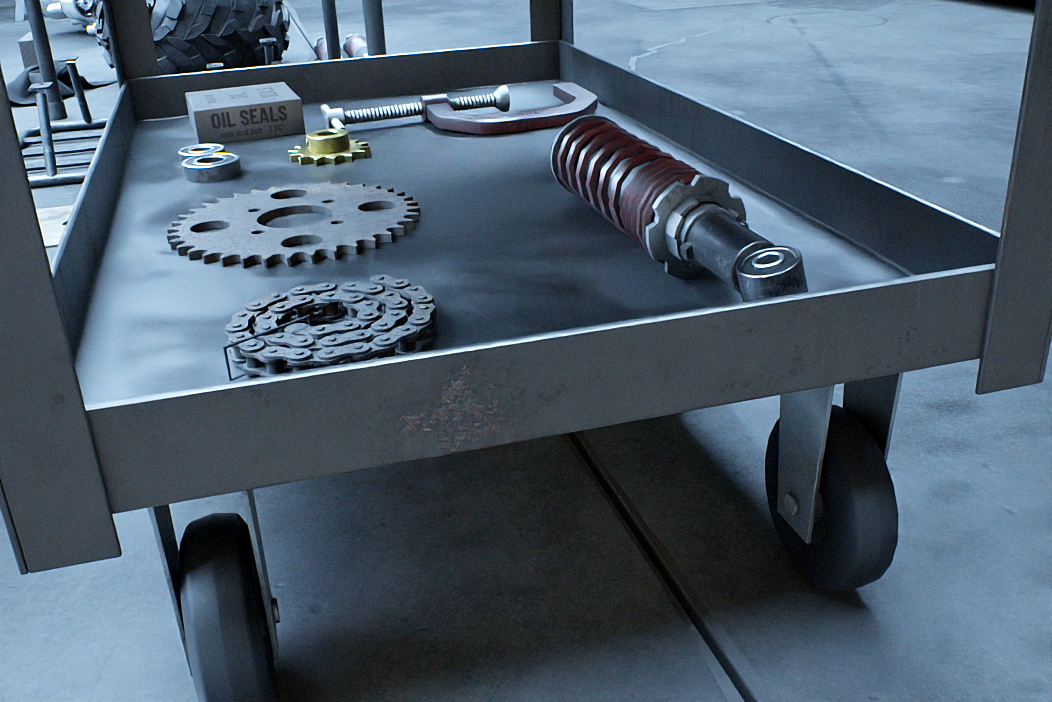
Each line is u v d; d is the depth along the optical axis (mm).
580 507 638
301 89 993
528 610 551
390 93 1018
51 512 357
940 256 509
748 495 642
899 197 534
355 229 622
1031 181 416
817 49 2101
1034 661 499
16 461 347
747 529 609
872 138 1428
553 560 590
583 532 614
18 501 353
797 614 539
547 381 394
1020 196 417
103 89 2037
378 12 1305
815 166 609
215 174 755
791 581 564
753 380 421
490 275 559
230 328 473
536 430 402
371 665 518
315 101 1001
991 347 445
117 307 540
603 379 401
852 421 523
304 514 643
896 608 540
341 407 375
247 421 367
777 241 589
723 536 604
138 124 954
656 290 529
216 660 429
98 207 641
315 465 382
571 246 596
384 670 514
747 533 606
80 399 344
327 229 625
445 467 687
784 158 642
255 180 756
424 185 724
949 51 2024
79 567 602
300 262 591
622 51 2173
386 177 748
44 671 523
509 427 398
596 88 956
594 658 516
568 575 577
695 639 524
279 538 621
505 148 810
